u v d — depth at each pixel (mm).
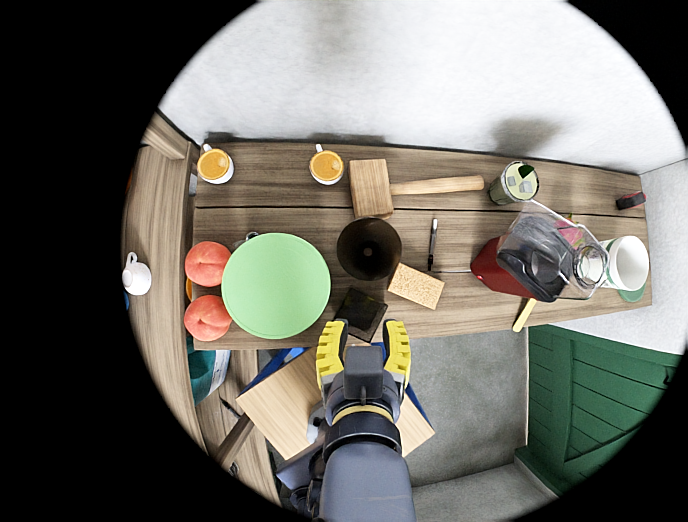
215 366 700
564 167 678
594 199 694
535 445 1366
